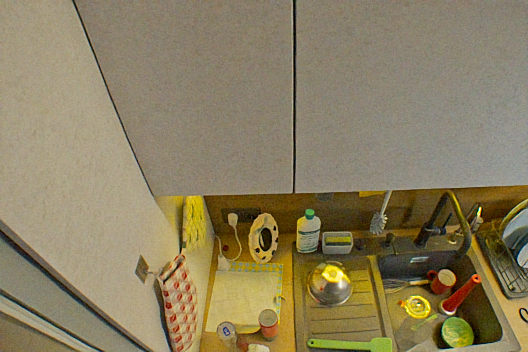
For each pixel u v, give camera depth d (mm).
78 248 373
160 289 645
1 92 256
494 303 939
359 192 964
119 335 493
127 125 502
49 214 321
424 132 517
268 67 435
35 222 298
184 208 783
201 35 398
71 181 365
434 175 594
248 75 444
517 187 1050
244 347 901
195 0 363
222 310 993
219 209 1119
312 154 555
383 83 451
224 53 418
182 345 668
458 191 1061
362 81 450
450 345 975
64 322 358
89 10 363
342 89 461
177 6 367
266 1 367
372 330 925
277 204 1100
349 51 416
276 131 518
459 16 371
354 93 465
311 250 1134
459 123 501
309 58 425
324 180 603
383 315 956
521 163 570
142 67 428
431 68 430
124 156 514
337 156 558
